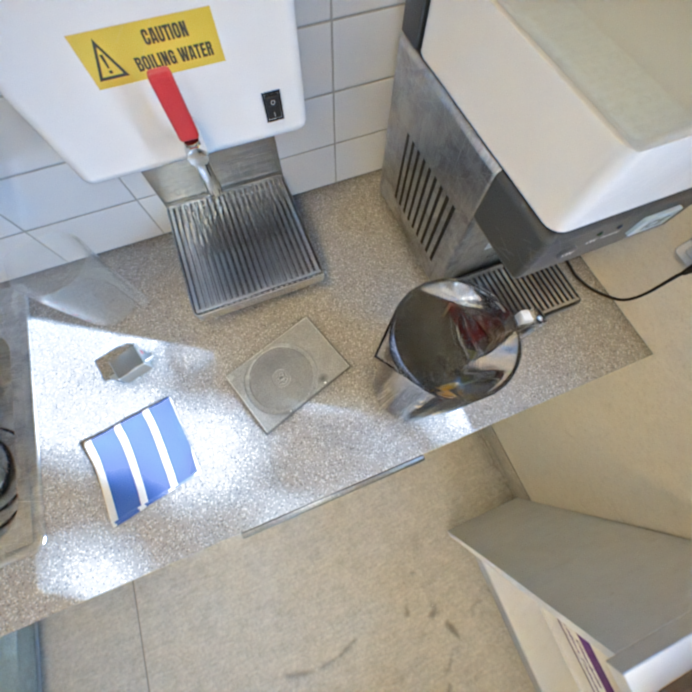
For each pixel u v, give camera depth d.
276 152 0.618
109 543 0.509
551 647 1.018
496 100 0.351
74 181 0.539
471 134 0.403
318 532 1.312
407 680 1.158
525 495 1.285
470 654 1.184
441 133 0.453
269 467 0.548
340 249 0.694
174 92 0.307
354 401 0.586
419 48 0.450
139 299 0.651
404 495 1.360
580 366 0.611
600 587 0.655
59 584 0.490
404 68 0.482
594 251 0.664
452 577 1.264
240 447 0.558
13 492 0.685
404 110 0.522
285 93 0.395
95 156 0.379
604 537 0.819
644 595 0.590
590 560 0.752
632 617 0.555
